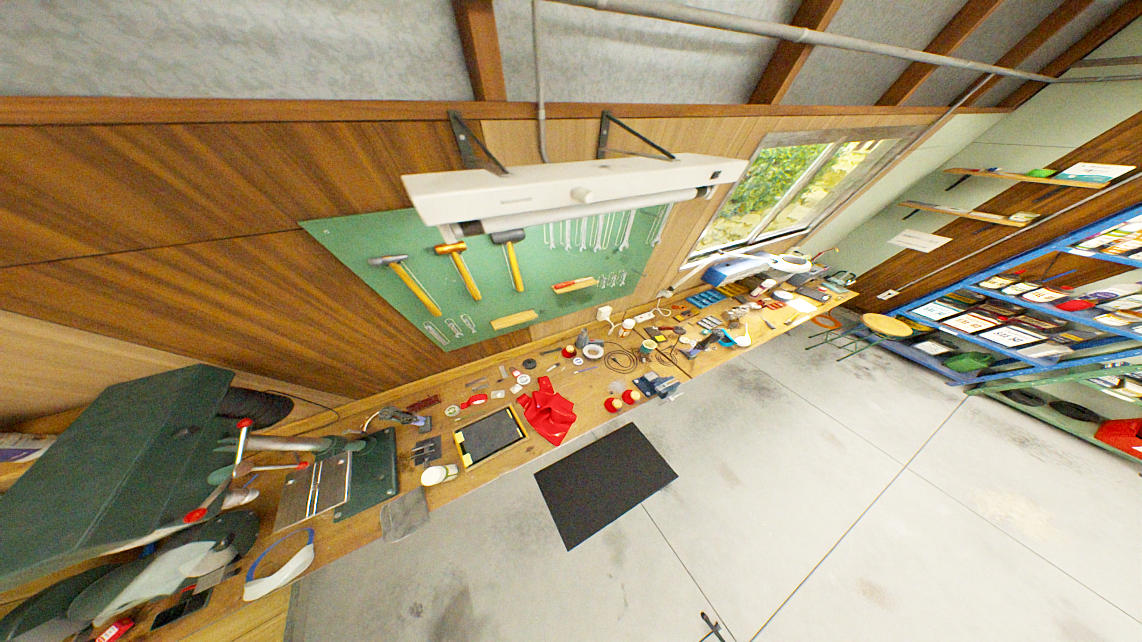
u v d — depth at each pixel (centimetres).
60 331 43.3
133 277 41.6
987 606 114.5
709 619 110.1
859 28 68.8
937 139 140.2
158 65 31.1
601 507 143.1
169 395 47.4
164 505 39.2
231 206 39.5
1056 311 153.4
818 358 229.3
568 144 54.2
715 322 157.8
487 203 30.1
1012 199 167.2
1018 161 160.0
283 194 41.0
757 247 155.9
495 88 41.6
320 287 57.0
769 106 69.2
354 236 49.9
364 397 105.8
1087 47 128.0
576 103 48.2
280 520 64.4
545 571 123.4
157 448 41.4
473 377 125.8
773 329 151.3
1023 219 161.2
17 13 25.7
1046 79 130.5
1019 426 179.7
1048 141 150.0
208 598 68.5
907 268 220.4
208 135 32.9
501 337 113.7
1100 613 112.9
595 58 49.3
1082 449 167.5
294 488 69.9
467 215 30.3
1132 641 106.9
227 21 30.7
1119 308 150.6
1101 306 154.8
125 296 43.2
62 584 59.0
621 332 142.2
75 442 40.7
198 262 43.6
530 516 140.2
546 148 52.9
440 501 85.8
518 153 51.3
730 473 156.6
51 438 49.2
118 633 63.3
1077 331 165.2
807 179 118.7
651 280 132.5
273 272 50.1
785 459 162.9
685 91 62.5
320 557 75.1
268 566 73.6
